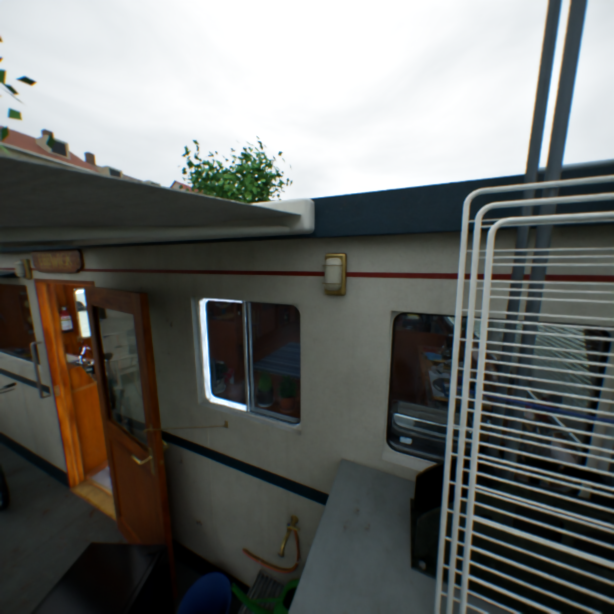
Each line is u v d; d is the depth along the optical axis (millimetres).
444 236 788
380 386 942
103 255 1516
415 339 3746
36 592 1499
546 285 705
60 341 2070
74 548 1735
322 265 894
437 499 786
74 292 3406
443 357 3106
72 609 1063
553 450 1103
